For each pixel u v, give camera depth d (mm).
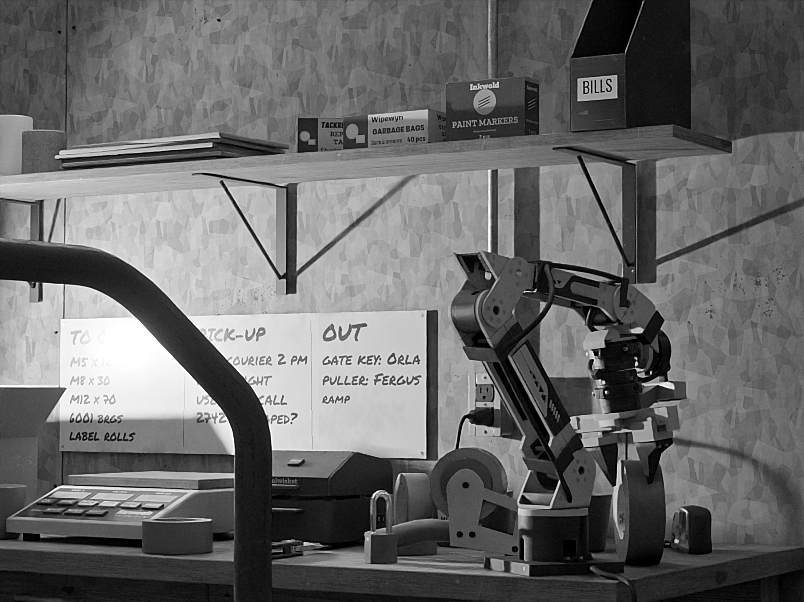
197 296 3720
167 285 3758
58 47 3927
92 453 3837
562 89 3336
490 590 2568
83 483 3254
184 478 3154
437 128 3194
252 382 3634
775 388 3116
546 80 3352
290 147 3623
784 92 3130
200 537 2901
